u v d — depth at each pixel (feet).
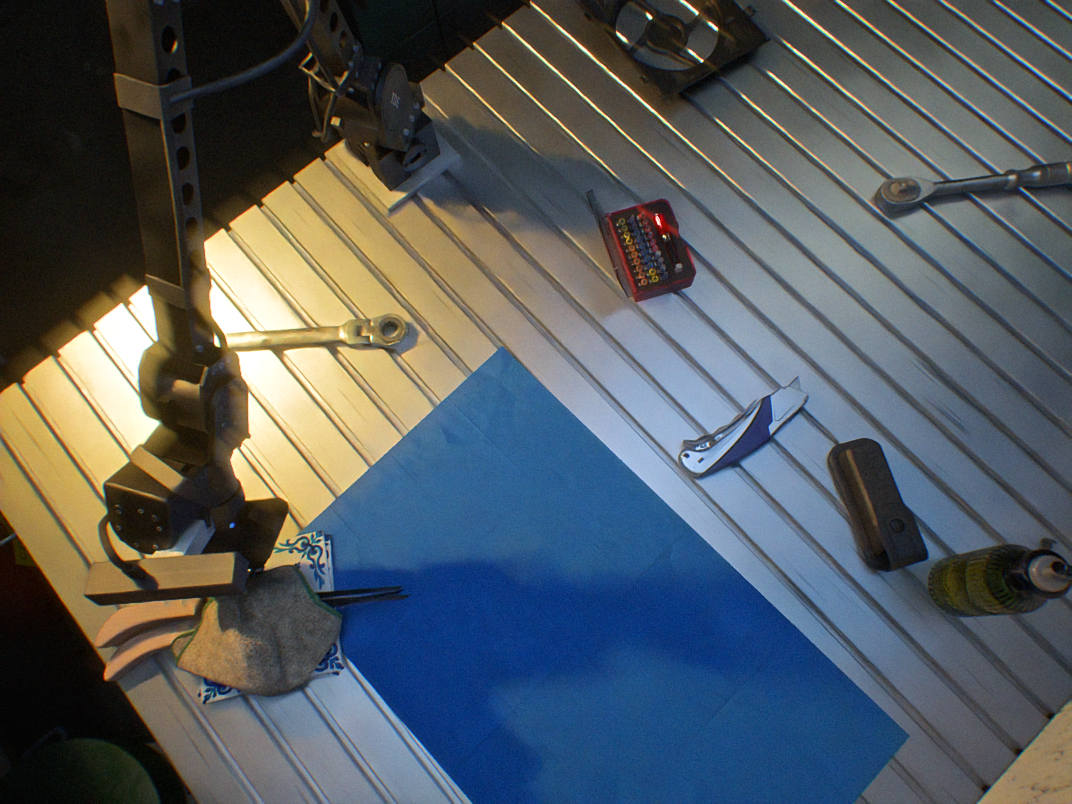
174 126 1.900
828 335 3.078
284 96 6.651
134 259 6.246
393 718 2.758
